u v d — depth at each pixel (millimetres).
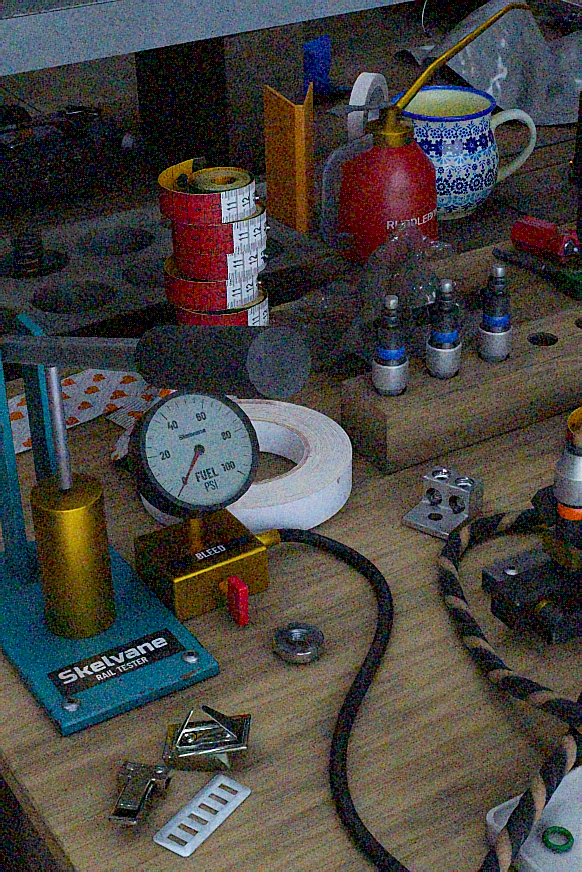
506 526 868
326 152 1514
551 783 660
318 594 826
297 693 753
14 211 1386
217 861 656
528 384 966
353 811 670
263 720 736
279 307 1150
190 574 794
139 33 804
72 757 716
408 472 936
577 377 989
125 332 1163
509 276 1192
